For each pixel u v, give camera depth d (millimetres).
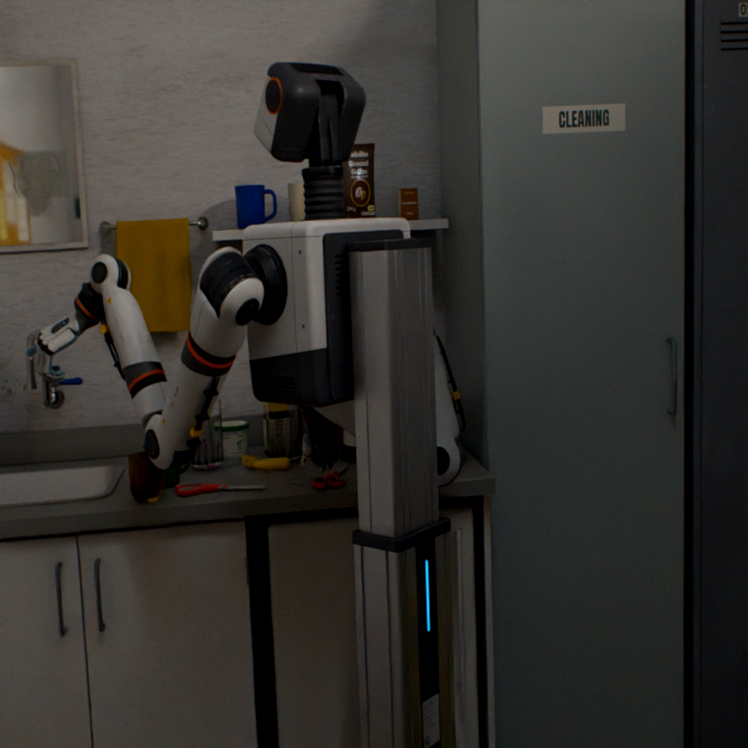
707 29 2401
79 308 2038
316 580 2318
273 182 2761
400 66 2770
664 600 2527
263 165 2752
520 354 2402
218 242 2760
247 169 2747
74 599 2232
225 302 1725
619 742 2557
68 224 2688
